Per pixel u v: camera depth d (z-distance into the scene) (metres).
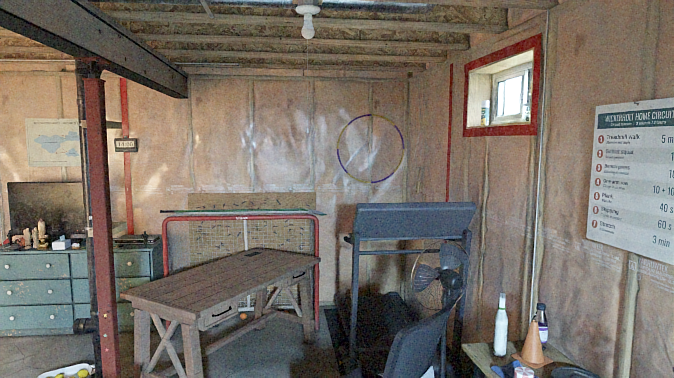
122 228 2.505
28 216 3.900
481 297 2.873
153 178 4.223
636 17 1.581
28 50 3.109
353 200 4.495
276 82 4.263
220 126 4.259
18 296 3.715
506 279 2.535
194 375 2.571
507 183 2.502
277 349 3.611
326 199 4.468
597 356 1.784
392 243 4.612
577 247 1.908
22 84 3.986
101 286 2.298
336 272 4.568
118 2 2.078
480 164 2.862
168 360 3.412
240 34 2.842
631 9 1.603
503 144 2.550
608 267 1.727
